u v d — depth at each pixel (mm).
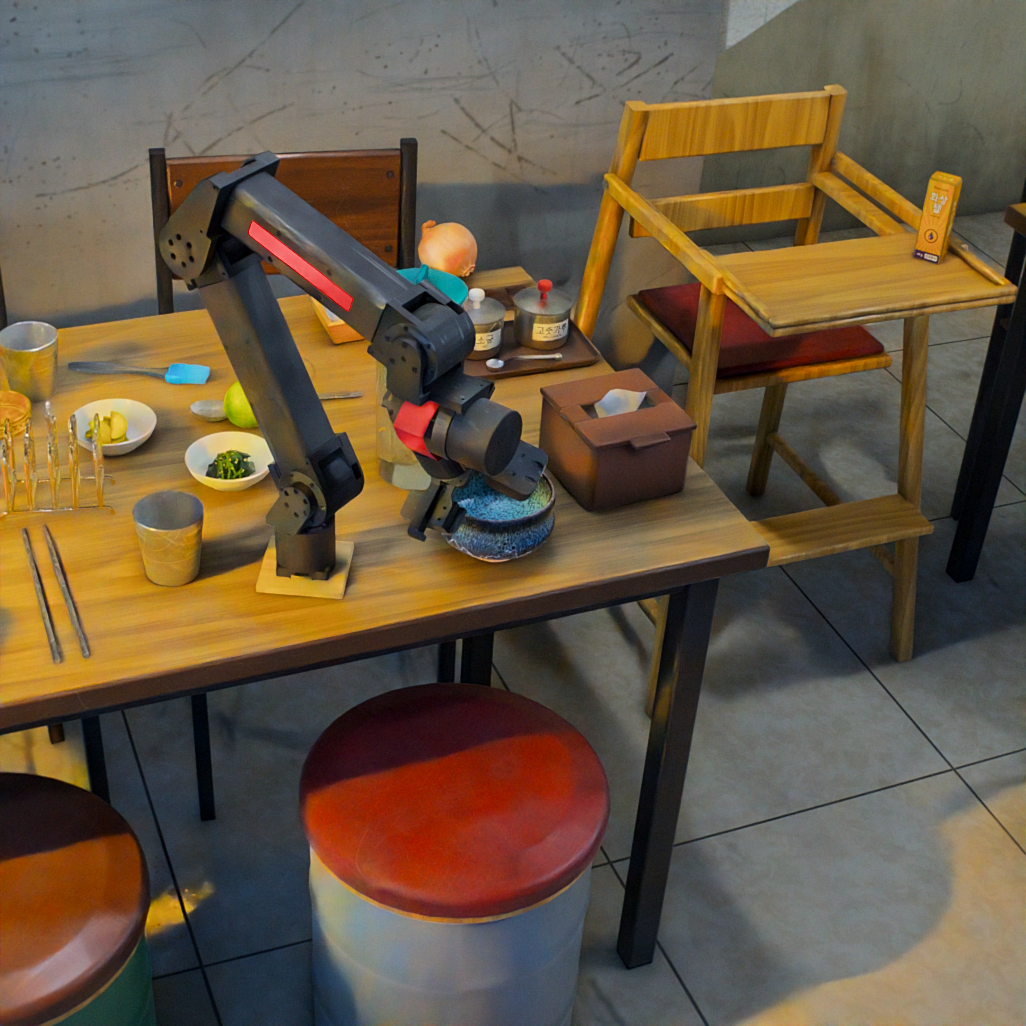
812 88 3888
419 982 1778
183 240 1474
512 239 2693
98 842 1700
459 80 2494
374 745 1849
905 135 4073
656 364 2959
